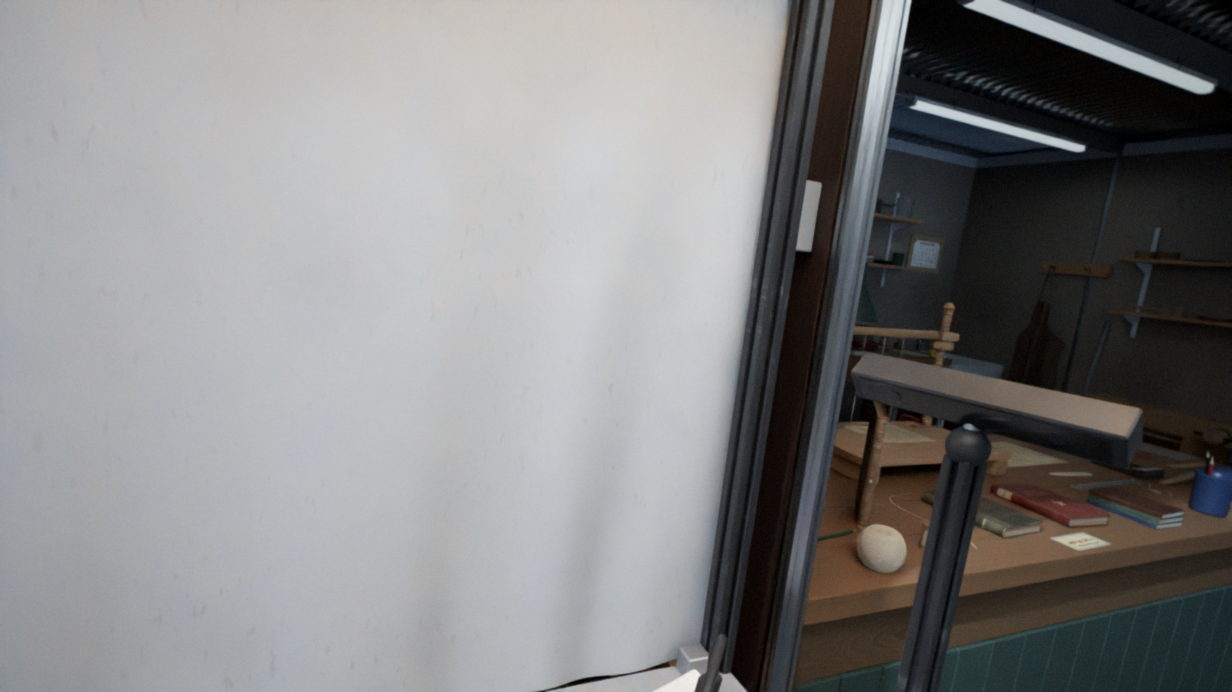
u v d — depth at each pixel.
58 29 0.417
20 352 0.441
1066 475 1.767
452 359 0.566
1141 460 2.039
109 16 0.427
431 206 0.533
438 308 0.551
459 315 0.561
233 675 0.546
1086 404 0.369
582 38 0.560
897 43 0.696
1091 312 4.110
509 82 0.540
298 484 0.537
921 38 2.780
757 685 0.853
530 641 0.654
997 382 0.408
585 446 0.632
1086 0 2.203
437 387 0.565
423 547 0.589
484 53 0.527
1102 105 3.404
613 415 0.642
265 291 0.501
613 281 0.610
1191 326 3.626
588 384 0.620
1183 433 3.291
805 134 0.627
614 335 0.622
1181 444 3.253
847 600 0.986
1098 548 1.272
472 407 0.586
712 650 0.293
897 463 1.532
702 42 0.605
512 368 0.596
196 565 0.519
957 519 0.421
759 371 0.660
